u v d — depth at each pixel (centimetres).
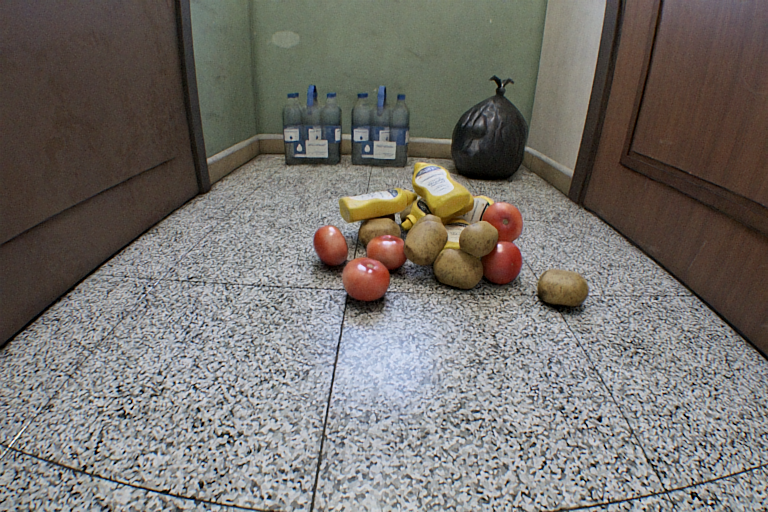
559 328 55.2
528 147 163.0
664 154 73.4
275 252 75.5
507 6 134.1
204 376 43.1
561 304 60.0
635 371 45.6
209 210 97.3
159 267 67.4
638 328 54.8
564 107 125.6
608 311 59.5
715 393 40.3
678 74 66.0
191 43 90.6
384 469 33.5
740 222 52.6
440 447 36.0
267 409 39.5
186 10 84.5
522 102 155.1
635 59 81.5
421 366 47.4
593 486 30.7
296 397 41.5
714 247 59.1
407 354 49.5
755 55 45.2
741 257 52.3
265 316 55.6
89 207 61.4
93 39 54.9
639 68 80.3
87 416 34.5
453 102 156.4
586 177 111.5
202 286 62.2
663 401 40.1
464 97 155.1
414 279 67.9
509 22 137.6
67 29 48.0
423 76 150.9
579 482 31.3
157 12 73.9
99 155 62.4
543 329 55.0
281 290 62.6
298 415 39.1
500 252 63.6
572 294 56.9
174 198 94.5
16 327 44.1
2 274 41.7
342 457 34.6
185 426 35.9
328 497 30.4
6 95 38.8
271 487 30.8
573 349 50.5
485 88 152.7
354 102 157.1
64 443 30.7
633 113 84.2
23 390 35.6
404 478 32.6
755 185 48.6
